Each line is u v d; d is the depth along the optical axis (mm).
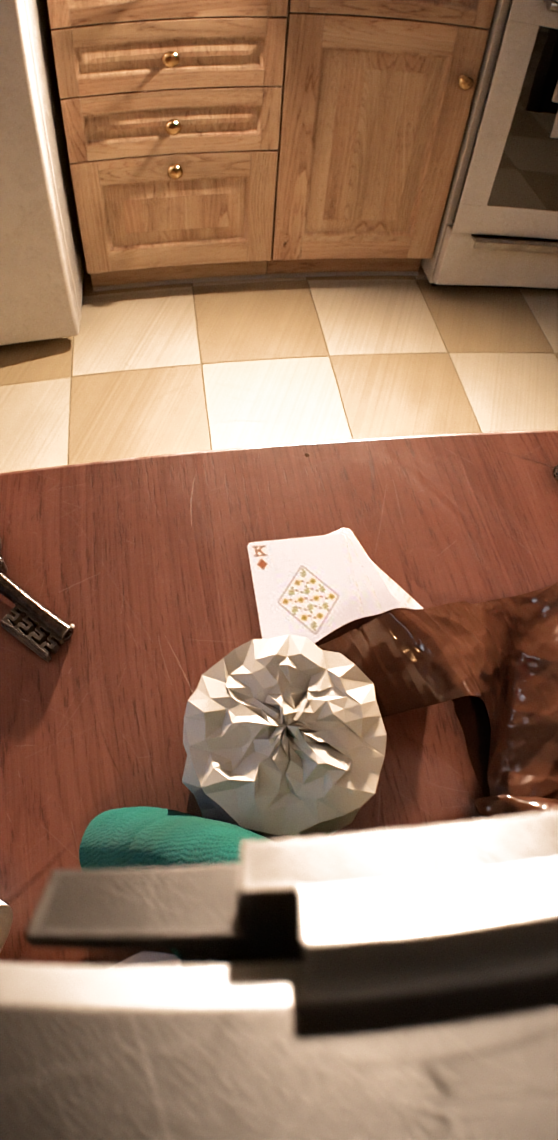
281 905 51
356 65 1177
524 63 1136
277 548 428
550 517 476
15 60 929
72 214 1464
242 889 51
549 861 51
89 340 1578
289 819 278
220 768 284
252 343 1599
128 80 1139
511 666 414
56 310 1444
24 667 399
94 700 393
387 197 1481
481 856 53
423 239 1602
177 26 1054
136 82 1146
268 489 471
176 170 1316
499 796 355
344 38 1118
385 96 1245
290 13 1062
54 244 1290
